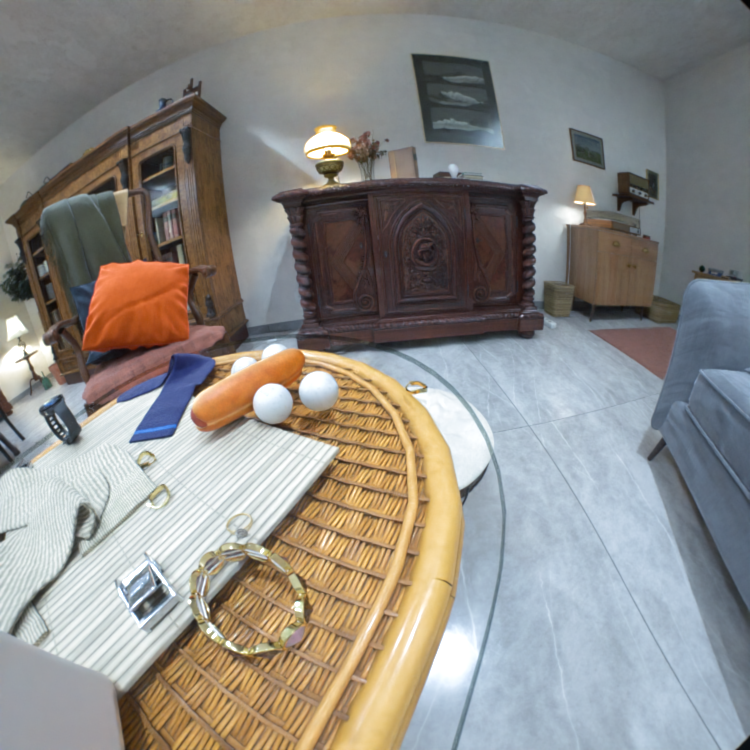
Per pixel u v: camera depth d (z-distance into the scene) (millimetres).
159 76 1077
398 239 1395
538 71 1168
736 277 937
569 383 1144
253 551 132
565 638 307
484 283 1575
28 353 1917
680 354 476
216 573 124
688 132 976
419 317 1572
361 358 1611
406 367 1461
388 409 293
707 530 338
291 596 133
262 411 247
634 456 674
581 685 213
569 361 1328
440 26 1044
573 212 1777
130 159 1112
